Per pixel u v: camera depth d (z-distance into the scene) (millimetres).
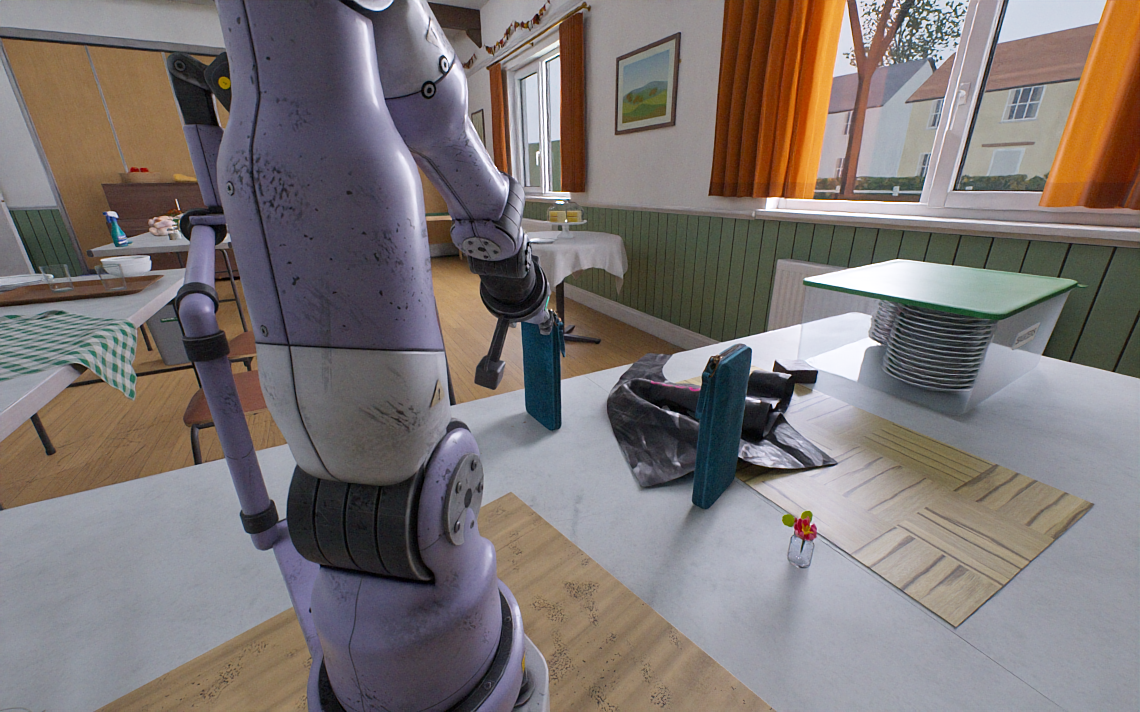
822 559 465
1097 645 377
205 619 410
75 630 402
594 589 415
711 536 497
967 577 440
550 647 364
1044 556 465
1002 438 674
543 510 540
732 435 538
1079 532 495
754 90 2248
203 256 364
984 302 726
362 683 211
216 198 450
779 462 611
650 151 3128
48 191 4897
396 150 160
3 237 4528
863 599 421
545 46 4126
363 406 165
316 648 274
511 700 248
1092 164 1356
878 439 674
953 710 332
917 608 411
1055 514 520
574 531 507
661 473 595
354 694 216
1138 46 1219
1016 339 757
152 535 510
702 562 464
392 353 168
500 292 424
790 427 701
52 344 1137
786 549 478
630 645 365
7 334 1220
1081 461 617
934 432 692
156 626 405
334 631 207
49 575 460
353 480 184
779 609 412
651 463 620
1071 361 1491
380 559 194
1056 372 894
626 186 3434
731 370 487
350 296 155
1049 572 446
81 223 5122
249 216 144
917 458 627
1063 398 791
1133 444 654
